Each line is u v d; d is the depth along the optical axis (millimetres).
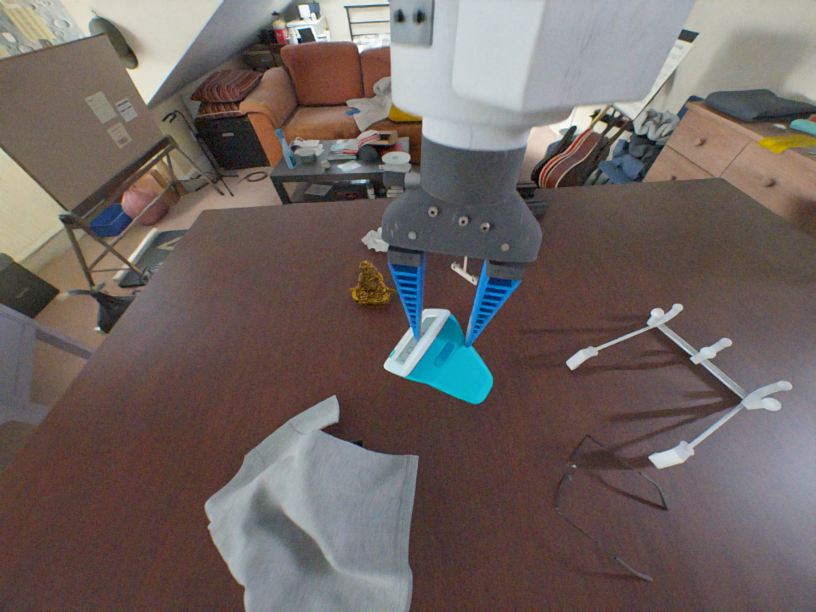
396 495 424
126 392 545
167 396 537
